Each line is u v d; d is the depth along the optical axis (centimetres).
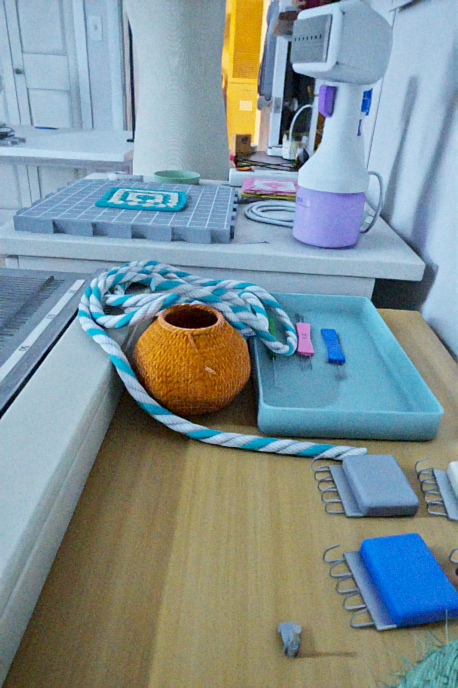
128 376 38.0
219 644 24.8
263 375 47.2
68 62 263.7
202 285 60.6
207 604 26.6
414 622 25.8
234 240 67.1
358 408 43.2
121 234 64.8
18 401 33.7
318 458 35.5
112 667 23.6
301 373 47.9
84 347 40.8
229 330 40.3
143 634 25.0
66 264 65.0
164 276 57.6
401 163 81.0
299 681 23.4
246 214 78.3
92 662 23.7
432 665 9.3
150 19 103.1
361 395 45.0
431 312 64.6
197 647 24.6
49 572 27.8
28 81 268.9
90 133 236.2
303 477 35.6
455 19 63.1
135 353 39.9
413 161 75.3
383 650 24.9
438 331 62.0
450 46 64.1
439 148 65.5
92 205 72.5
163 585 27.5
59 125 279.1
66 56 262.3
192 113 110.8
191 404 39.3
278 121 191.6
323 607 26.8
